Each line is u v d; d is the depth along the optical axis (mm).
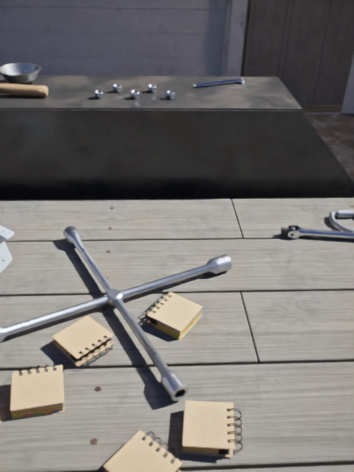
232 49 3172
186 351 884
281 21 3121
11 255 1103
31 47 3272
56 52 3297
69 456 716
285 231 1179
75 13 3173
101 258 1101
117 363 858
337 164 1354
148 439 715
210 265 1045
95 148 1291
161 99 1297
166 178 1350
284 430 758
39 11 3155
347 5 3090
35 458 712
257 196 1396
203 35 3287
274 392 816
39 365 826
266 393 814
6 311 957
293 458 721
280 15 3101
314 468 709
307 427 764
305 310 978
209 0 3172
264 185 1378
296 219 1253
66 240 1160
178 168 1335
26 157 1295
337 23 3144
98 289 1016
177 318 920
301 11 3095
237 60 3212
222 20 3242
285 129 1290
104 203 1296
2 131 1253
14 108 1227
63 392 780
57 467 702
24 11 3151
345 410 790
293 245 1159
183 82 1417
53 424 758
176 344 897
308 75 3317
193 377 837
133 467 681
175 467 681
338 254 1133
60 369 815
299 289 1033
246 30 3136
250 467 718
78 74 3383
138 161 1318
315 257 1122
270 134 1295
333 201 1332
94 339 871
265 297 1007
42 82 1389
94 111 1237
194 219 1242
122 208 1277
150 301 990
